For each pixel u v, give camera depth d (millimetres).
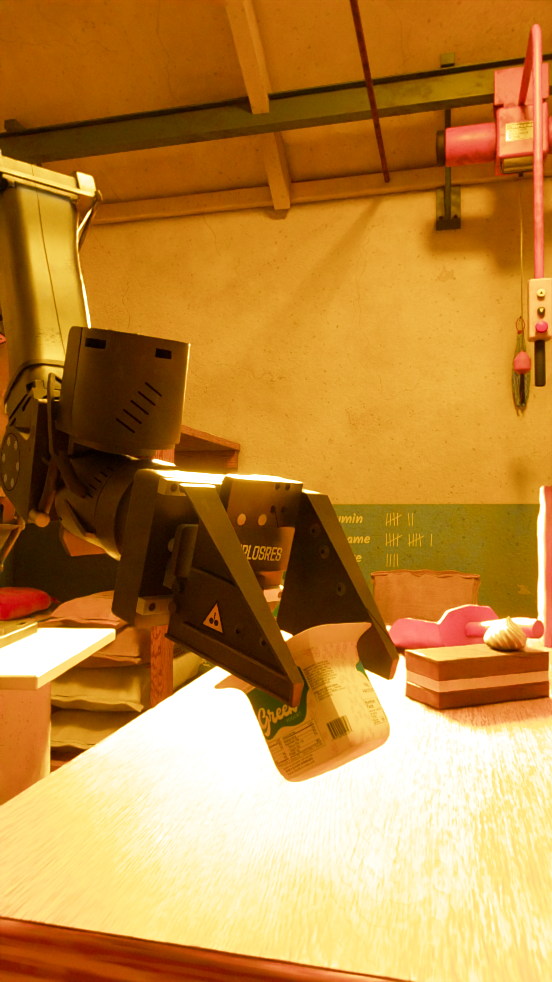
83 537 416
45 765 666
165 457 2398
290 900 304
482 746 508
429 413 3014
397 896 308
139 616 331
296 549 375
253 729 547
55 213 528
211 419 3249
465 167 2961
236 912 295
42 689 660
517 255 2945
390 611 2703
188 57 2760
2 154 3066
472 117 2829
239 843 357
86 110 3006
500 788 429
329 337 3127
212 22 2628
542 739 524
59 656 626
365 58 2214
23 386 468
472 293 2984
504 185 2965
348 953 268
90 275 3418
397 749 501
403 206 3064
